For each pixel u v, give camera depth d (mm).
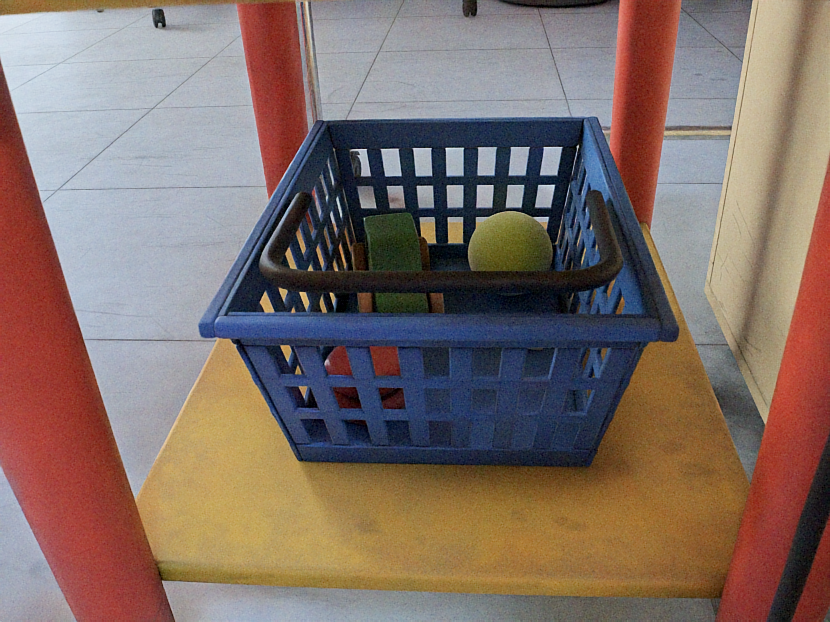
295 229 461
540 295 609
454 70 1825
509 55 1928
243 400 518
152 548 411
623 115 674
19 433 301
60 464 315
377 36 2170
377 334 374
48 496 321
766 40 637
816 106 541
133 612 374
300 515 428
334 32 2240
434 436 473
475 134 626
